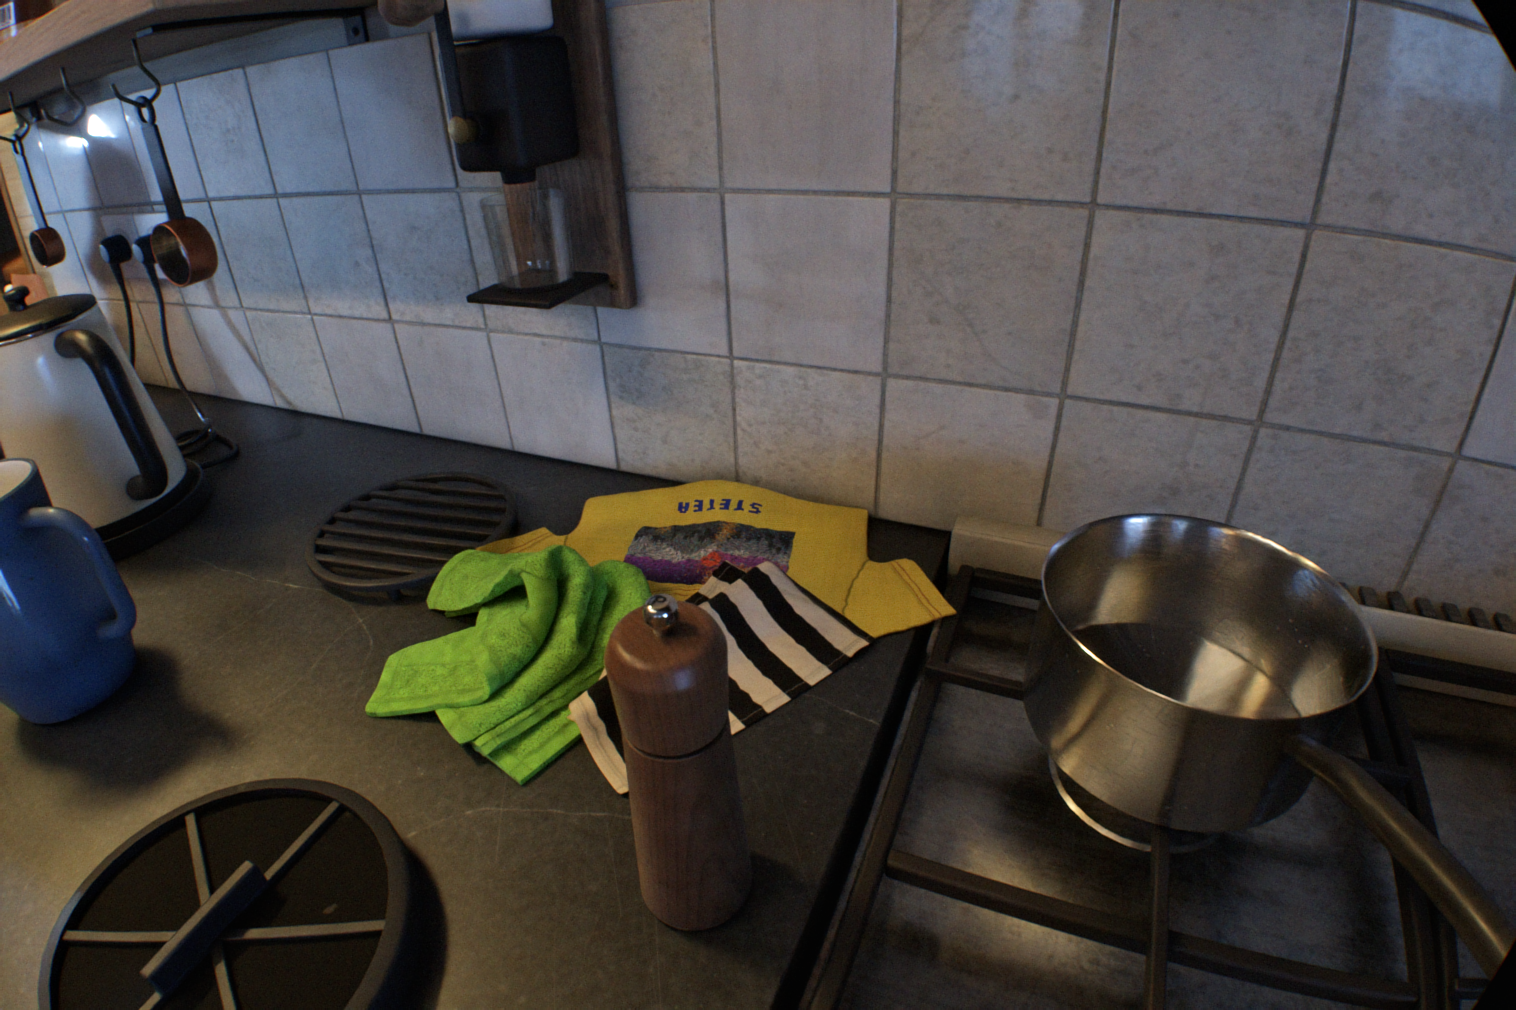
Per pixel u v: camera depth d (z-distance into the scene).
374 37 0.620
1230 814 0.350
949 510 0.611
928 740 0.491
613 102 0.550
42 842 0.392
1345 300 0.423
